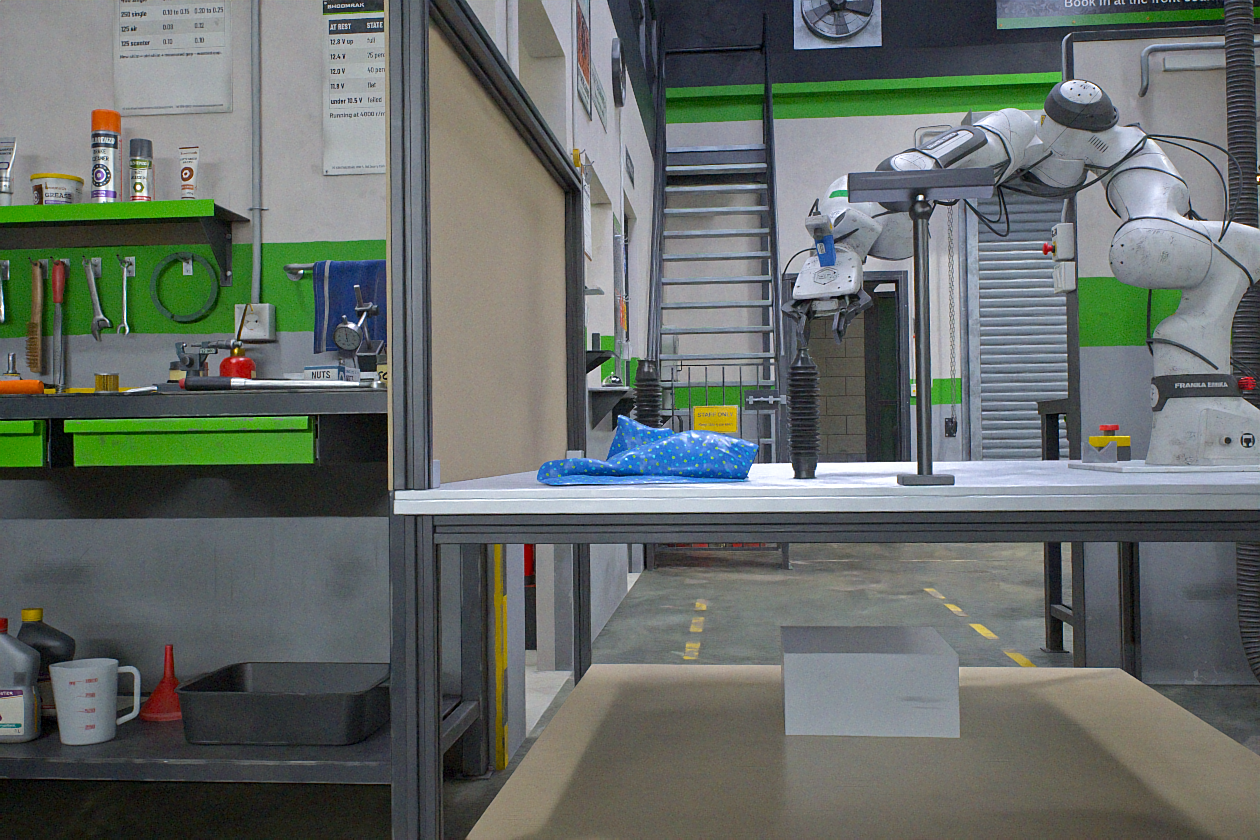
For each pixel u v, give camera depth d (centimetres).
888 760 196.7
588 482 154.0
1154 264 186.0
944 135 197.3
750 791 180.3
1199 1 977.2
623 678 267.5
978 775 187.3
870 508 140.4
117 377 228.5
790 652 214.8
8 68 293.9
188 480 287.6
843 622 495.7
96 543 289.6
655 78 934.3
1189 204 198.2
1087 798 174.7
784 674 214.5
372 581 282.9
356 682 259.6
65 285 291.5
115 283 290.3
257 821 242.8
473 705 267.1
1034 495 138.6
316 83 286.4
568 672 395.6
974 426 980.9
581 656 283.2
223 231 285.9
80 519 290.0
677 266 1014.1
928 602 552.6
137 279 289.8
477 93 195.6
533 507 144.9
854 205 195.9
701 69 1001.2
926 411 142.9
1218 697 345.7
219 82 288.3
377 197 284.5
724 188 903.2
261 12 288.0
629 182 649.5
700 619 508.7
